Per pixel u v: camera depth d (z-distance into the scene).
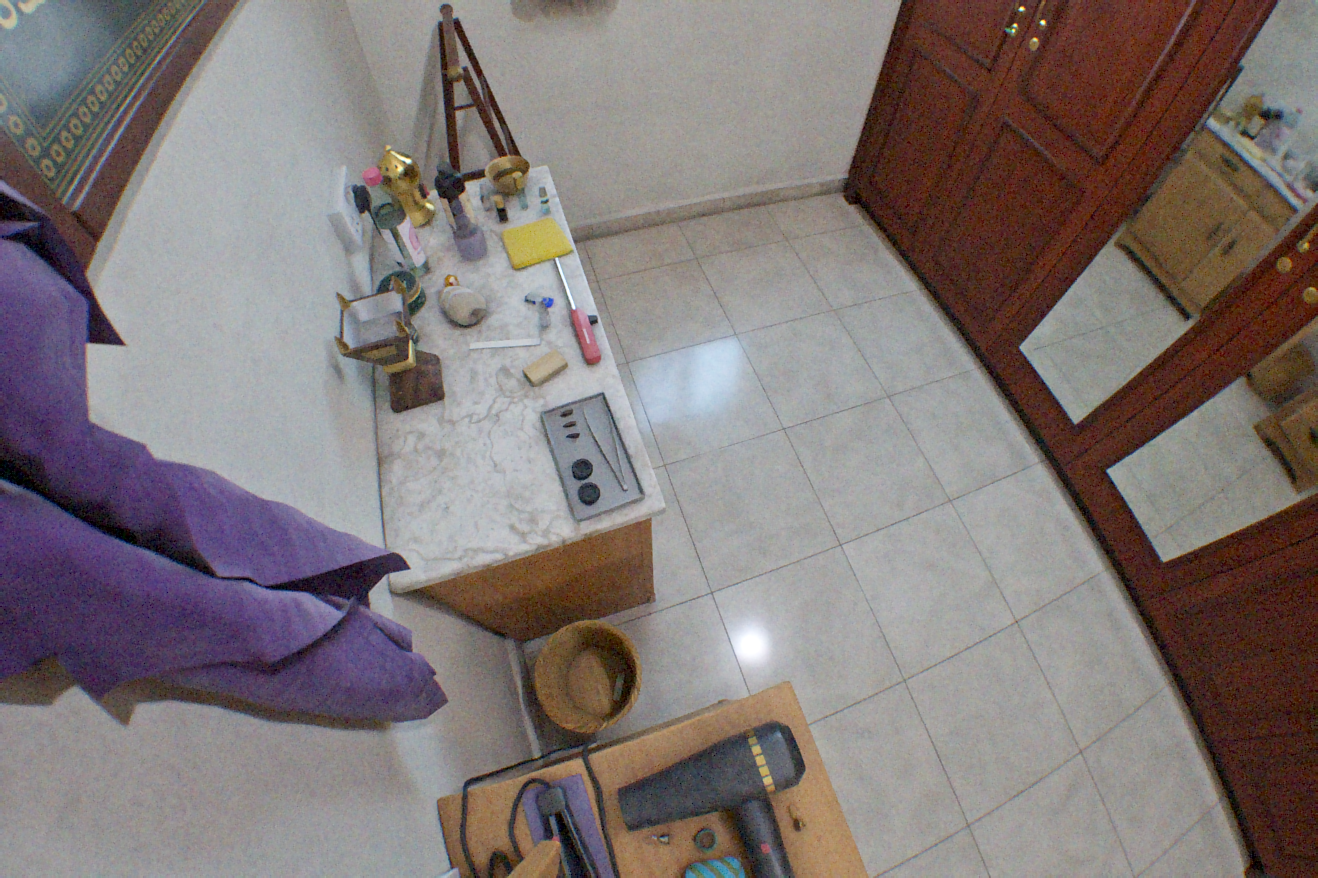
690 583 1.515
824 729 1.321
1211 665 1.171
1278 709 0.961
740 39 1.679
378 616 0.550
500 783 0.628
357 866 0.403
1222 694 1.138
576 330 0.935
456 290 0.933
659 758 0.652
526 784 0.623
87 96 0.279
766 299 2.078
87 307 0.204
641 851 0.593
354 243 0.898
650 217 2.225
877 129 2.043
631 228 2.243
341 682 0.406
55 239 0.186
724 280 2.123
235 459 0.445
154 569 0.222
